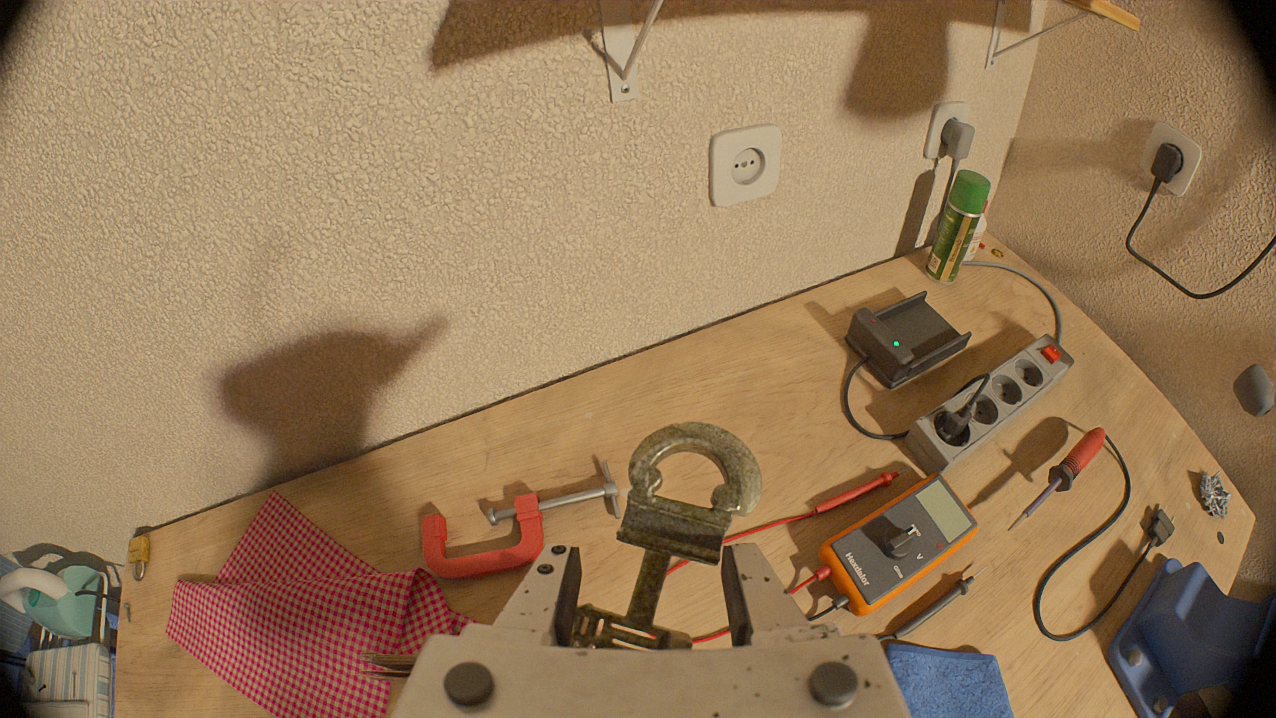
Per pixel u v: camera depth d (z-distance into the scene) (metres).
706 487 0.432
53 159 0.162
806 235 0.547
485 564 0.387
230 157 0.252
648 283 0.508
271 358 0.380
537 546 0.395
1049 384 0.404
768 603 0.082
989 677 0.255
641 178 0.414
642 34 0.270
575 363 0.551
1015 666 0.264
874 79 0.415
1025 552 0.329
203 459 0.415
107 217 0.218
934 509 0.348
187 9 0.167
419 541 0.418
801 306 0.580
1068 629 0.267
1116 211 0.431
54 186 0.173
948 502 0.350
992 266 0.599
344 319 0.390
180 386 0.346
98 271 0.236
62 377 0.260
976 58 0.430
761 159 0.442
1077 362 0.460
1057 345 0.437
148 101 0.190
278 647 0.330
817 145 0.455
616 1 0.289
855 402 0.474
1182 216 0.324
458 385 0.504
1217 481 0.272
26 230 0.171
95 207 0.207
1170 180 0.313
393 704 0.309
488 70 0.298
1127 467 0.350
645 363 0.543
